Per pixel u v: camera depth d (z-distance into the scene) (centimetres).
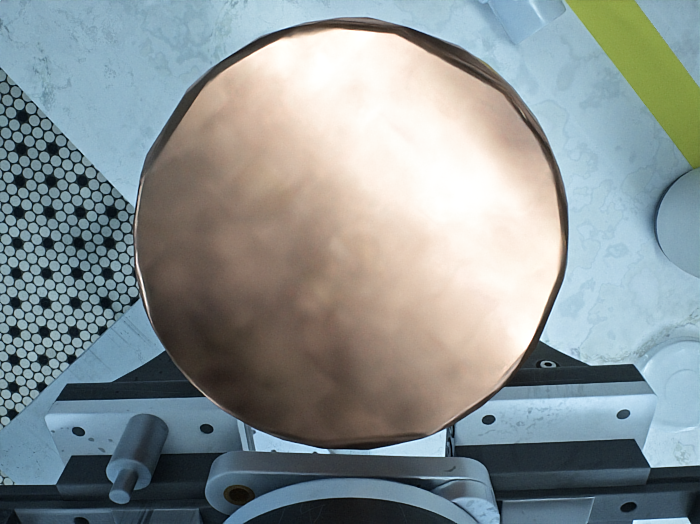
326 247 8.5
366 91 8.1
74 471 11.9
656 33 32.8
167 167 8.3
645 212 34.9
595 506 11.5
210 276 8.6
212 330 8.8
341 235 8.5
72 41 32.7
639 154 34.2
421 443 37.7
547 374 12.1
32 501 11.9
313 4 32.4
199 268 8.6
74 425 11.9
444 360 8.9
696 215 29.6
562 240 8.5
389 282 8.6
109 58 32.9
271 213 8.4
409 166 8.3
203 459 12.1
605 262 35.4
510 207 8.4
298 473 10.0
